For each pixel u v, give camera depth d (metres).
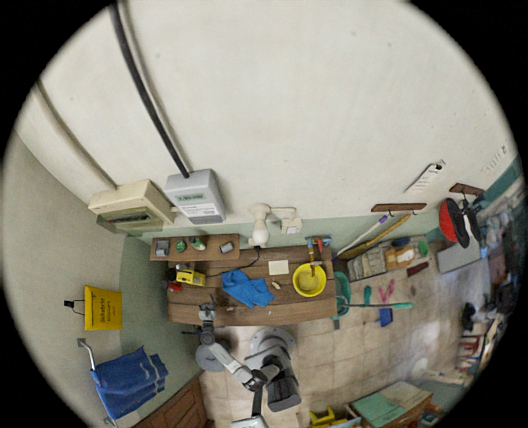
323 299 0.972
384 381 1.162
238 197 0.567
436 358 1.070
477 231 0.482
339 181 0.505
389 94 0.215
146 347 0.703
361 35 0.120
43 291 0.191
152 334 0.806
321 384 1.295
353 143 0.358
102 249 0.566
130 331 0.624
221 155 0.390
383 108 0.251
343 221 0.804
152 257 0.811
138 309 0.750
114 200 0.404
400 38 0.090
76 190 0.385
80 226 0.438
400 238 1.263
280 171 0.459
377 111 0.262
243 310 0.965
